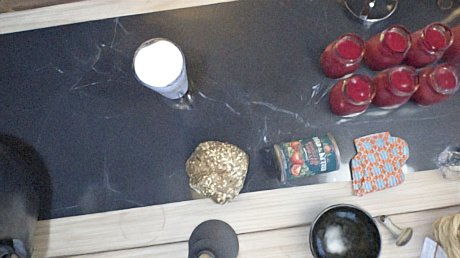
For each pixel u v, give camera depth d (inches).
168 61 19.29
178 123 24.93
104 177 24.48
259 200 23.83
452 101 24.33
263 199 23.83
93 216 24.15
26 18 27.04
